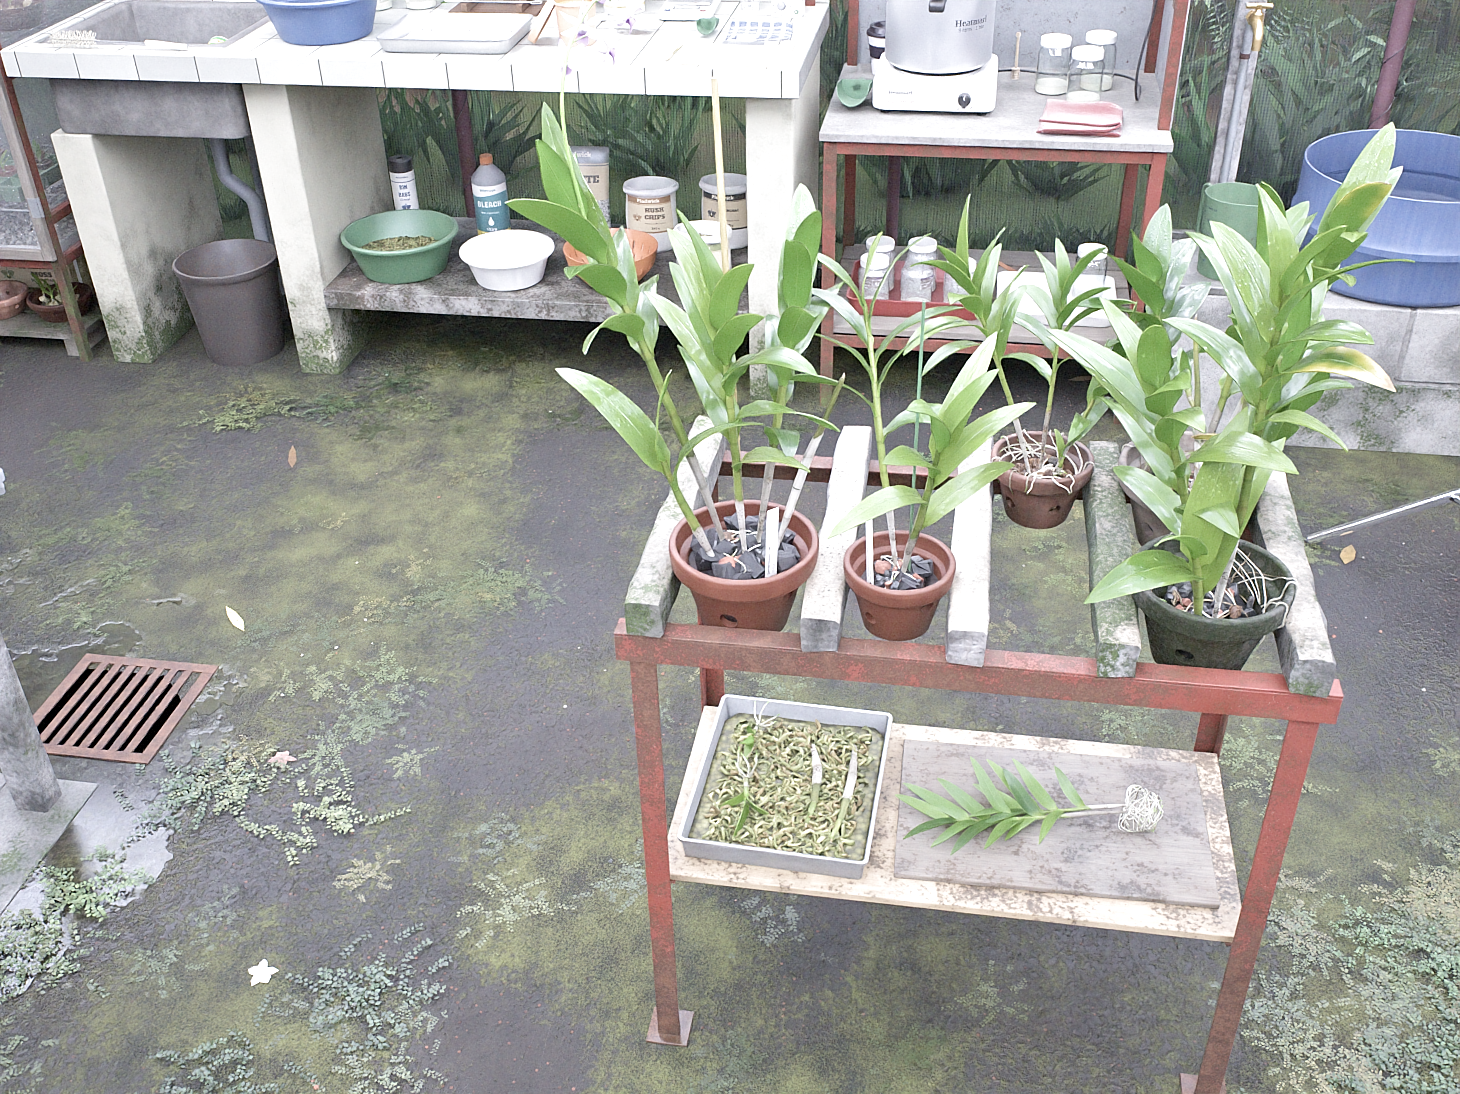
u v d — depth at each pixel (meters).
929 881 1.923
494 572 3.062
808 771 2.081
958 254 1.674
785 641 1.656
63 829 2.453
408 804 2.487
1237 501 1.479
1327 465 3.345
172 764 2.579
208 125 3.506
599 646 2.842
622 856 2.375
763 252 3.445
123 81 3.480
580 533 3.178
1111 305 1.413
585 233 1.476
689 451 1.545
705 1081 2.016
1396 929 2.197
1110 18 3.529
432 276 3.739
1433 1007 2.089
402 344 3.987
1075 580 2.989
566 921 2.263
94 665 2.830
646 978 2.167
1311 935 2.205
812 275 1.568
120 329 3.878
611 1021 2.105
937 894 1.904
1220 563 1.499
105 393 3.786
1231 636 1.546
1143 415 1.447
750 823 2.002
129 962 2.215
